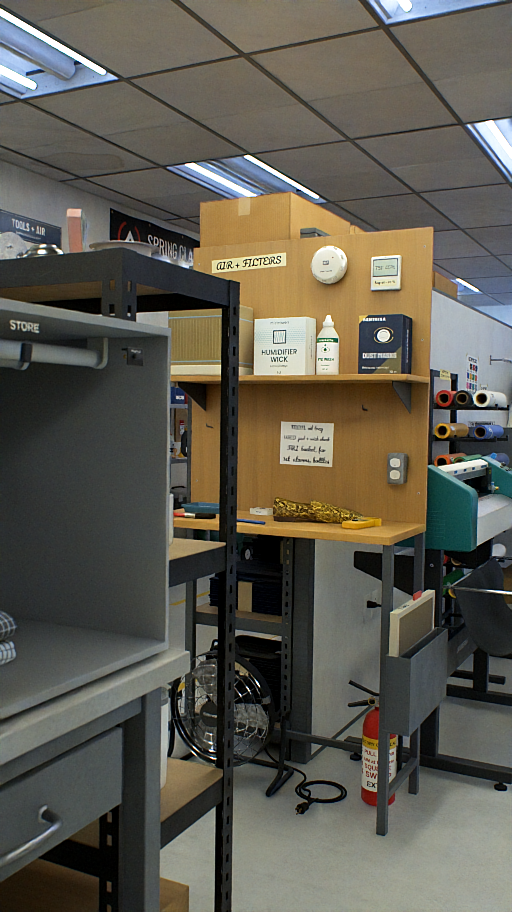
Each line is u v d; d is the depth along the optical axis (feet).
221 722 5.569
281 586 10.530
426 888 7.488
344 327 9.568
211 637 15.803
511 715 11.884
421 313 9.161
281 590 10.514
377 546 12.077
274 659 10.610
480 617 10.308
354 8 10.369
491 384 18.208
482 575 11.015
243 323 9.807
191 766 5.598
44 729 3.228
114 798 3.836
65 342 4.268
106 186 18.705
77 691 3.527
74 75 13.054
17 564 4.475
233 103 13.594
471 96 13.169
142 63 12.091
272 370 9.639
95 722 3.708
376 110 13.849
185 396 21.323
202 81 12.713
